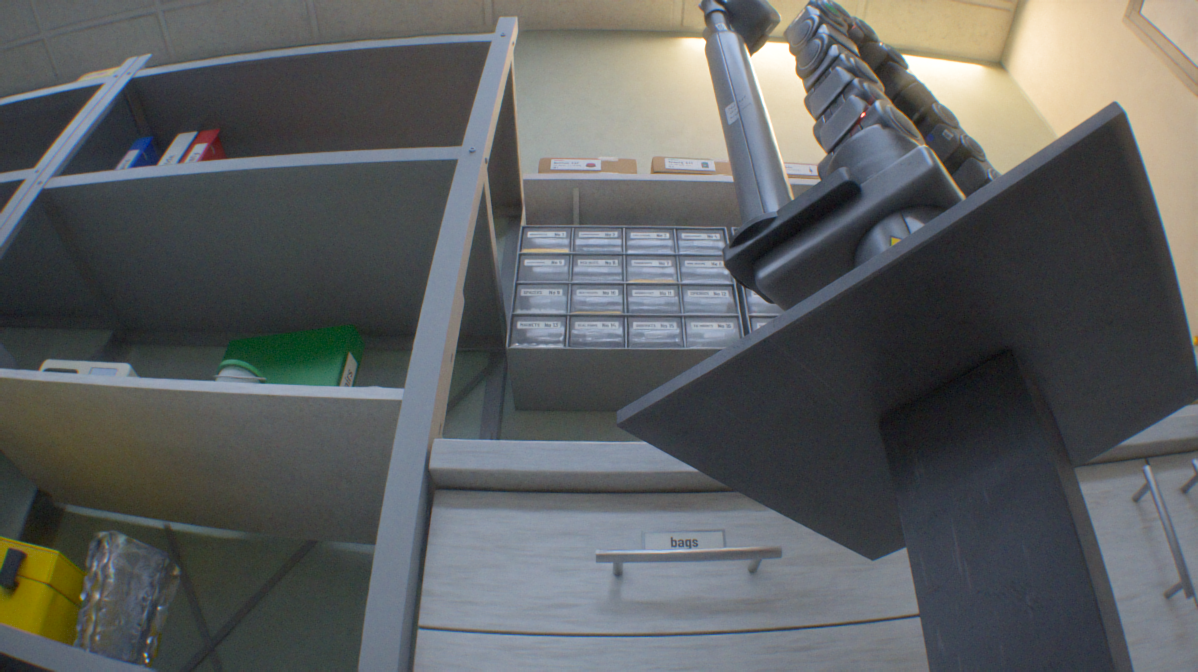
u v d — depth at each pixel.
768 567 0.658
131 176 1.026
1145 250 0.335
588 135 1.835
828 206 0.555
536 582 0.646
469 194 0.972
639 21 2.227
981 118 1.994
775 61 2.142
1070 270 0.347
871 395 0.427
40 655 0.509
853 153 0.586
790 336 0.385
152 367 1.306
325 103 1.402
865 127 0.610
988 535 0.351
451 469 0.692
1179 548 0.595
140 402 0.789
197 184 1.078
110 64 2.187
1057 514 0.326
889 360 0.402
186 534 1.068
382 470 0.886
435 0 2.148
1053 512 0.328
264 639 0.962
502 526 0.684
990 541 0.349
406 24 2.206
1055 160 0.295
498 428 1.214
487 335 1.366
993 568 0.339
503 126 1.466
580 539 0.678
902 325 0.380
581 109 1.919
